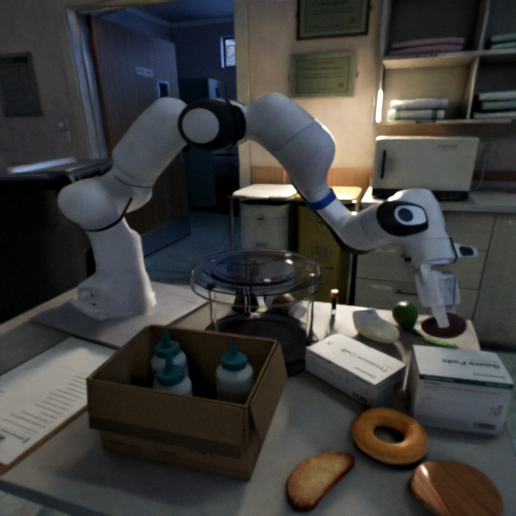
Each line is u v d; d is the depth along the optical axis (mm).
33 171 1694
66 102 2786
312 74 2220
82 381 744
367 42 2087
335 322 961
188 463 550
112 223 872
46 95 2815
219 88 5089
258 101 721
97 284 969
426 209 788
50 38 2641
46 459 574
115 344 851
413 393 634
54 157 2199
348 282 2172
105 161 2349
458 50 1735
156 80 3435
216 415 489
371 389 649
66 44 2605
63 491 523
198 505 501
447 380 588
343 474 534
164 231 3834
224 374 587
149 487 527
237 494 516
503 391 576
